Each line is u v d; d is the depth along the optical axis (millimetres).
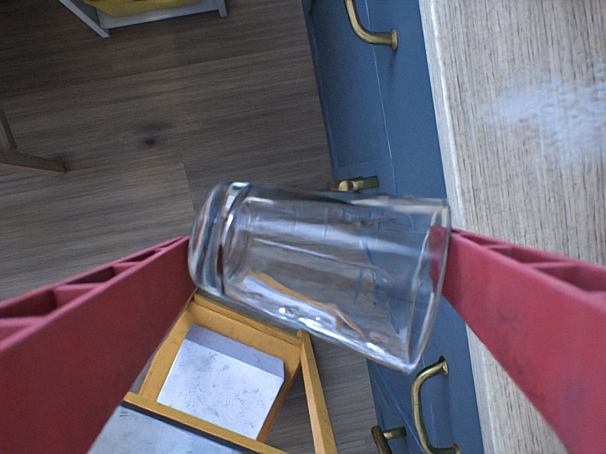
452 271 95
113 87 1081
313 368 918
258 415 949
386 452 699
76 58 1066
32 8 1046
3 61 1056
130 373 72
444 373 461
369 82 542
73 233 1118
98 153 1098
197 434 537
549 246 346
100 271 79
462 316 90
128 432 527
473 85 326
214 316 1018
